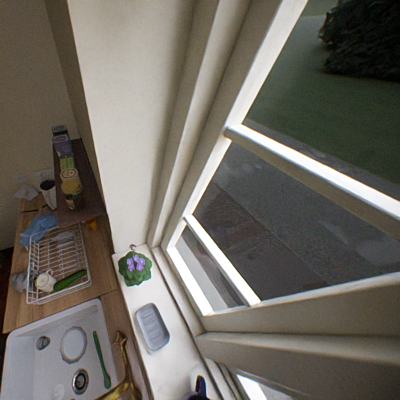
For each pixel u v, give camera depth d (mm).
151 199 508
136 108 280
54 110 1003
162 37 220
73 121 1087
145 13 197
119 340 642
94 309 934
